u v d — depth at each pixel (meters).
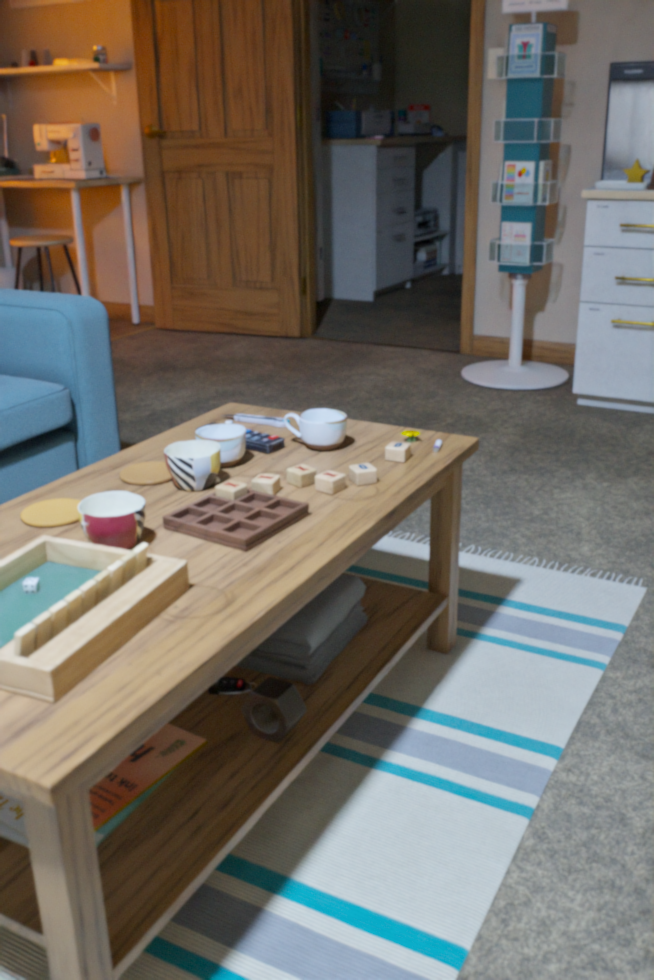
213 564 1.245
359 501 1.444
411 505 1.484
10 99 5.023
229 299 4.642
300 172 4.352
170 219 4.620
